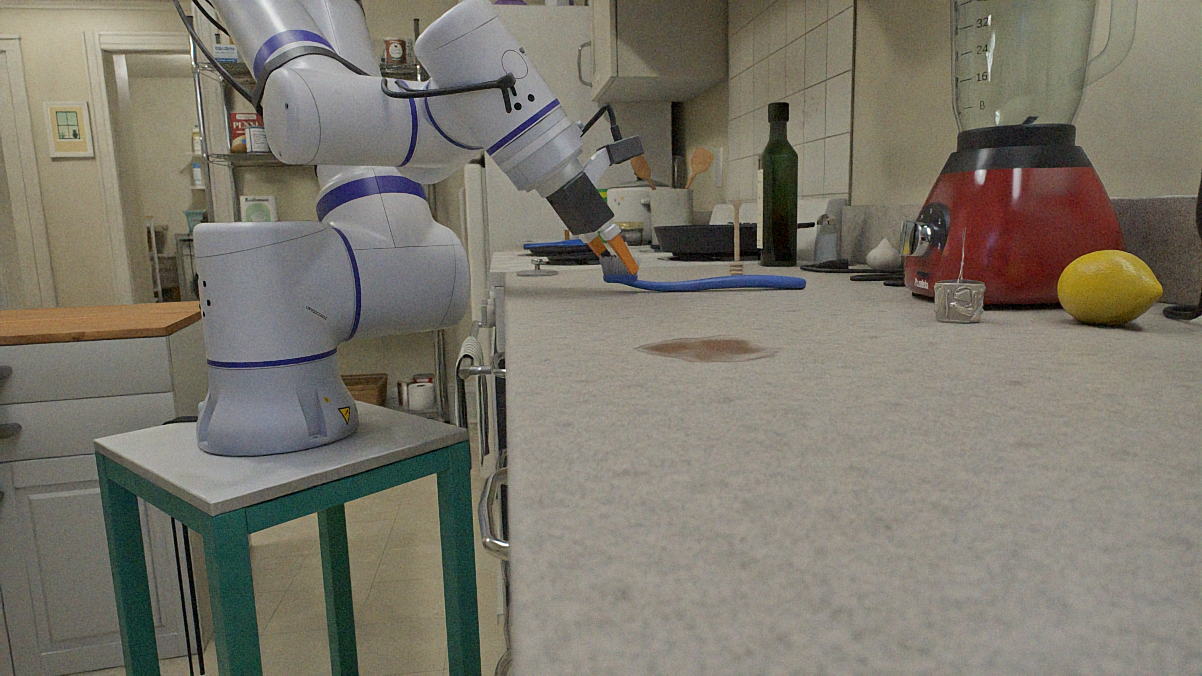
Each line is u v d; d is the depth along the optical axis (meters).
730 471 0.279
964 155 0.728
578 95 2.510
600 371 0.463
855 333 0.582
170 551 1.751
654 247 1.884
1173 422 0.328
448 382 3.753
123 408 1.682
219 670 0.833
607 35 2.056
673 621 0.178
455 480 1.024
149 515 1.729
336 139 0.812
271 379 0.940
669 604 0.185
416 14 3.470
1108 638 0.167
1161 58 0.728
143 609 1.059
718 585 0.194
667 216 2.146
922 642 0.167
